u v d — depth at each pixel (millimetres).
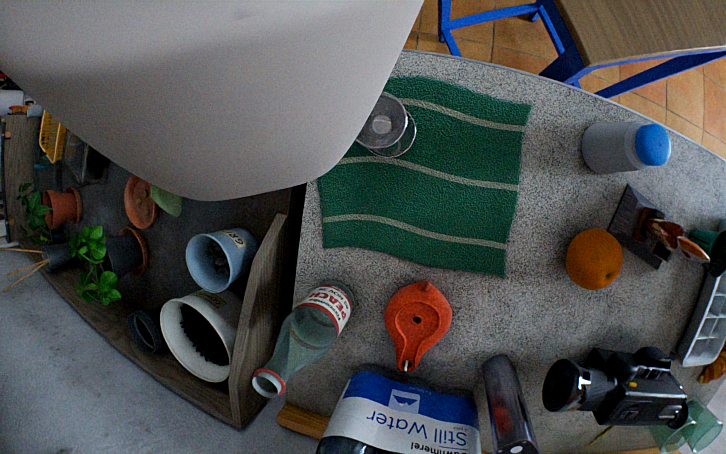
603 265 221
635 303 265
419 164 319
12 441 156
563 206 282
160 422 358
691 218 219
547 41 917
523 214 298
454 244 324
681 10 149
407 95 307
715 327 206
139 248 521
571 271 256
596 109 248
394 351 372
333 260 370
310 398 431
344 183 346
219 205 453
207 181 57
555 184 281
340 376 404
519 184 293
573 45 239
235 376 360
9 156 567
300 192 524
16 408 211
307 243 376
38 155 689
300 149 52
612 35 204
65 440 226
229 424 408
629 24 191
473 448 246
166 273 526
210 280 403
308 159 63
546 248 296
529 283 308
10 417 187
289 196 415
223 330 396
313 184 359
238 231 425
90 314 504
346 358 394
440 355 355
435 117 304
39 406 248
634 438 278
